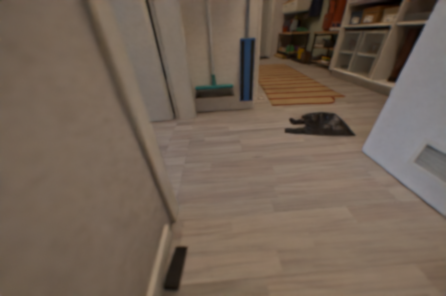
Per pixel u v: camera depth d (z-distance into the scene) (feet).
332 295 1.337
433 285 1.357
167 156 2.987
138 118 1.209
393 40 4.686
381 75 5.217
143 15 3.025
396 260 1.512
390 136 2.321
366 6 6.003
